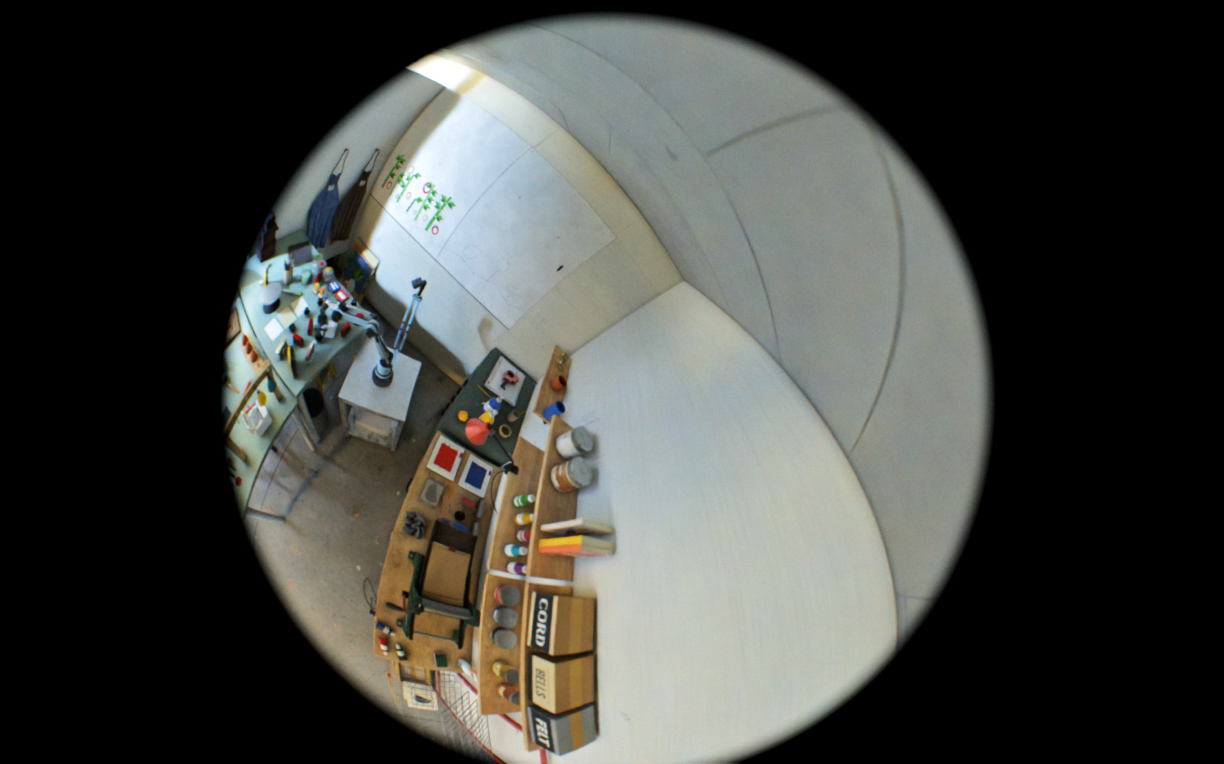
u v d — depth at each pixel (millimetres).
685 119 179
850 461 329
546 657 318
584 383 1507
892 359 134
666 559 523
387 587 439
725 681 171
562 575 614
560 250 1396
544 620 400
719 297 959
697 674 224
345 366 1056
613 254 1438
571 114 459
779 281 375
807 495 383
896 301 91
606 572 596
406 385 1098
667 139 286
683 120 185
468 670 367
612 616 471
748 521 454
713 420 724
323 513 510
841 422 347
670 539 559
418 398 1722
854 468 311
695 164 306
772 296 452
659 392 990
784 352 561
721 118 124
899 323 101
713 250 636
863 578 145
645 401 1013
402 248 1130
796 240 231
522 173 950
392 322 1604
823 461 395
